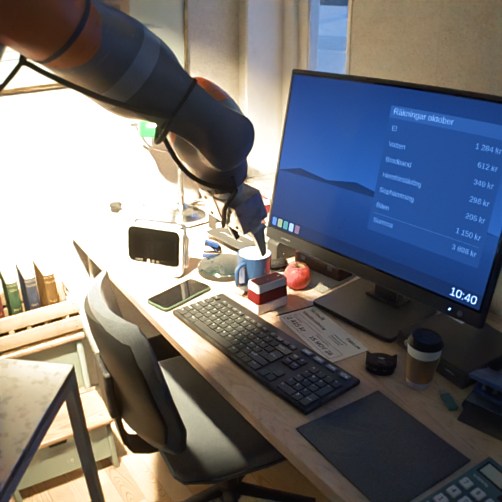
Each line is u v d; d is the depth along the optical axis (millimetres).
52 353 1610
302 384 939
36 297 1524
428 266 989
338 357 1042
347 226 1124
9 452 779
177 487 1608
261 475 1664
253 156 1963
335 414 884
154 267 1374
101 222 1661
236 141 826
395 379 976
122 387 1066
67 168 1632
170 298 1240
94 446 1595
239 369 1007
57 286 1681
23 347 1526
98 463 1688
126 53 675
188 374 1418
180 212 1733
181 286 1296
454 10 1107
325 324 1157
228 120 802
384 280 1068
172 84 739
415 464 771
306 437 832
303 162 1199
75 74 655
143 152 1767
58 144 1588
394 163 1023
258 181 1935
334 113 1120
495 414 854
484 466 724
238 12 1778
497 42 1043
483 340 1018
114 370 1048
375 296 1235
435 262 977
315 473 764
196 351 1060
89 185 1696
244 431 1219
